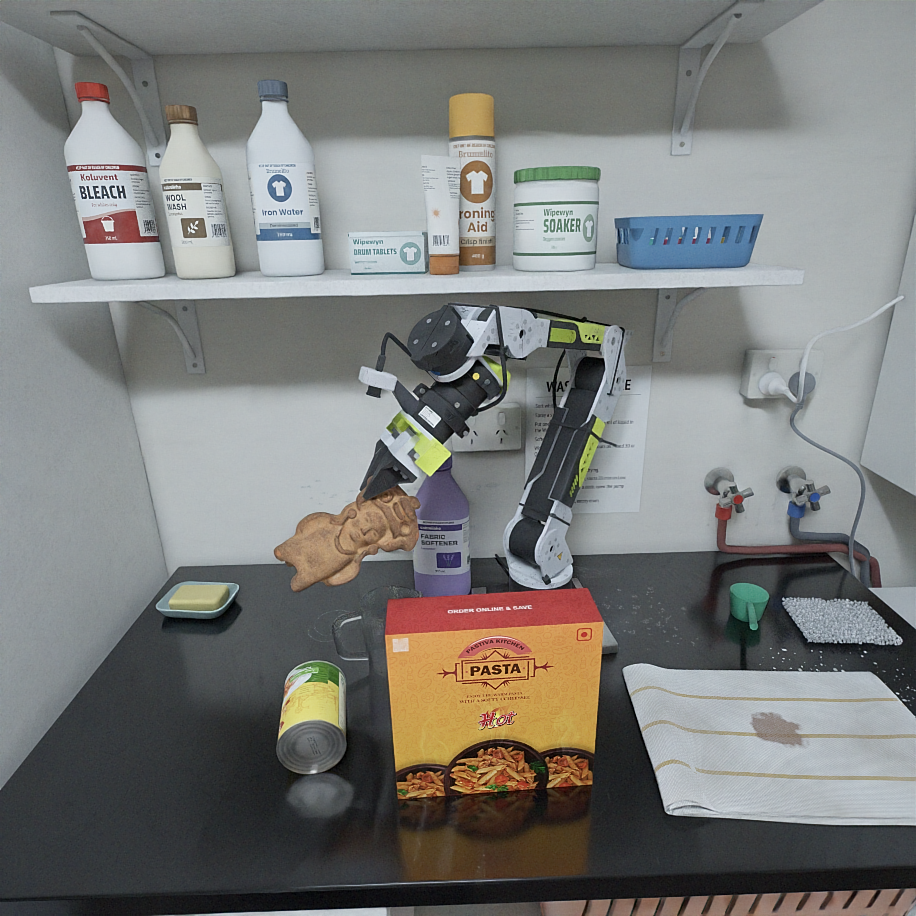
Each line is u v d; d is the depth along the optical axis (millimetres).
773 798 644
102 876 589
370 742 736
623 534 1137
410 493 1099
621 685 818
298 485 1089
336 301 978
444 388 682
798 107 895
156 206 924
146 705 802
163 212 927
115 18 707
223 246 809
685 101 885
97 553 919
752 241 782
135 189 796
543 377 1026
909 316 954
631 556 1136
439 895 581
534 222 784
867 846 601
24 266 778
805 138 910
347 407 1040
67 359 860
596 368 884
